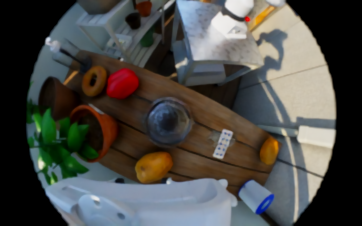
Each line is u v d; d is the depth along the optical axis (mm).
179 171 315
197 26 394
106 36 484
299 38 308
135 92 290
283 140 414
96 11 186
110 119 234
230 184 346
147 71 292
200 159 323
